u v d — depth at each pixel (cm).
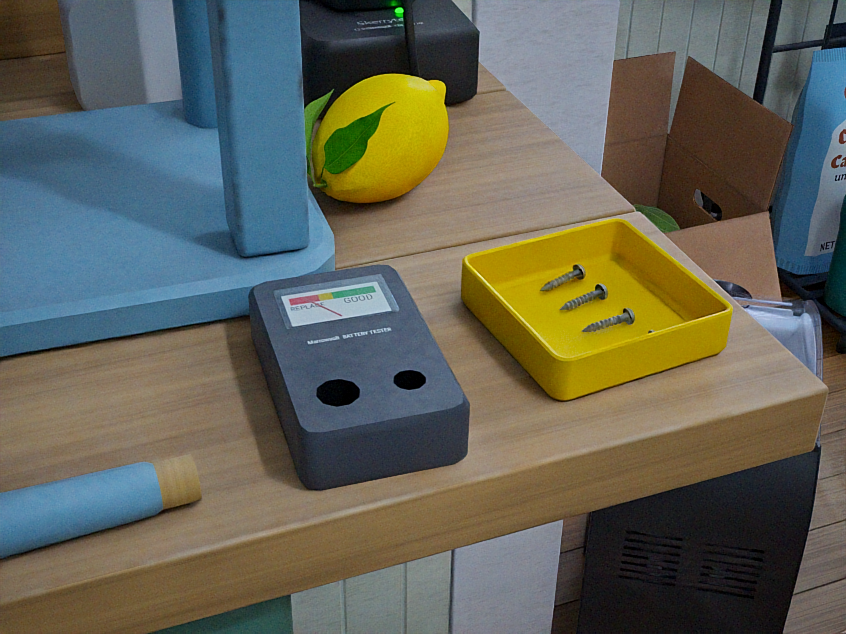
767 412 47.7
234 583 42.1
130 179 57.5
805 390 48.2
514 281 54.0
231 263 51.5
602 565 131.4
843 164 202.1
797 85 229.1
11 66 73.9
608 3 89.5
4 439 45.2
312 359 45.2
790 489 122.8
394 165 57.4
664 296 53.1
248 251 51.3
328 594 113.8
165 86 69.1
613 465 46.1
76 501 40.0
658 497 125.6
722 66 220.2
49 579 39.5
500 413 46.8
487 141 66.3
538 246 53.6
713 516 125.2
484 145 65.9
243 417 46.5
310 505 42.5
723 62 219.8
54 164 58.7
